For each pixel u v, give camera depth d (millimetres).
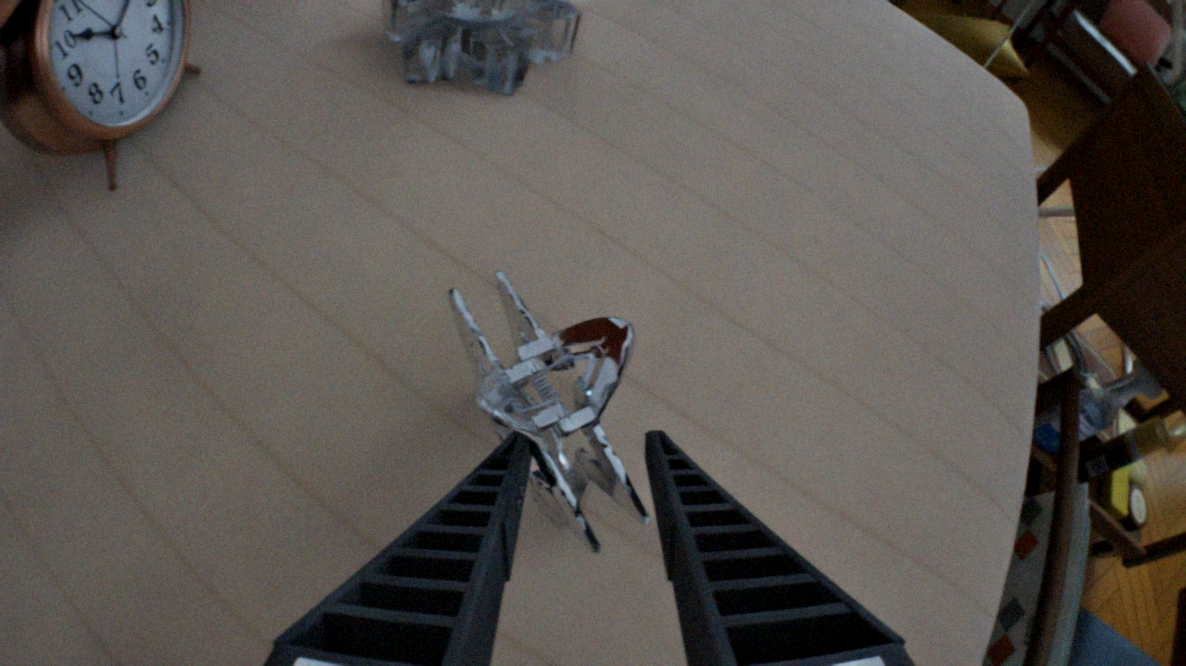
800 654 75
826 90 352
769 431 217
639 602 177
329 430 183
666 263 247
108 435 159
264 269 206
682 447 207
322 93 258
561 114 281
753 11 388
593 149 272
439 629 73
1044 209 932
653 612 176
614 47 321
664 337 229
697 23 357
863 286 266
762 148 301
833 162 311
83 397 161
